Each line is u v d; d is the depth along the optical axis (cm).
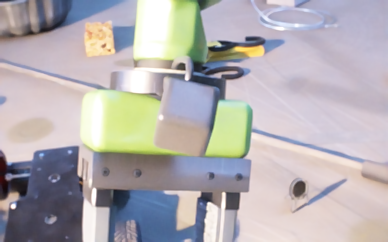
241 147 33.3
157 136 24.2
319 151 75.6
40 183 65.0
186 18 32.4
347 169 74.5
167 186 32.1
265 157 78.4
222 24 128.2
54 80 102.4
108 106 30.7
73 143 84.8
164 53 32.2
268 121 87.3
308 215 66.6
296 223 65.5
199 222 36.5
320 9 134.6
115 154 31.1
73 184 64.6
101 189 31.5
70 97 99.2
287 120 87.2
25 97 100.5
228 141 33.1
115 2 149.6
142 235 65.3
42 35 130.2
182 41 32.4
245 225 65.8
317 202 68.7
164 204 70.3
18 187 73.3
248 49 110.2
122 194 72.7
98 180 30.8
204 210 35.9
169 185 32.2
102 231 31.7
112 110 30.8
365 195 69.2
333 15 130.2
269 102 92.9
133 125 31.2
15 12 123.3
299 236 63.4
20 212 61.0
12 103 98.7
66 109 95.1
